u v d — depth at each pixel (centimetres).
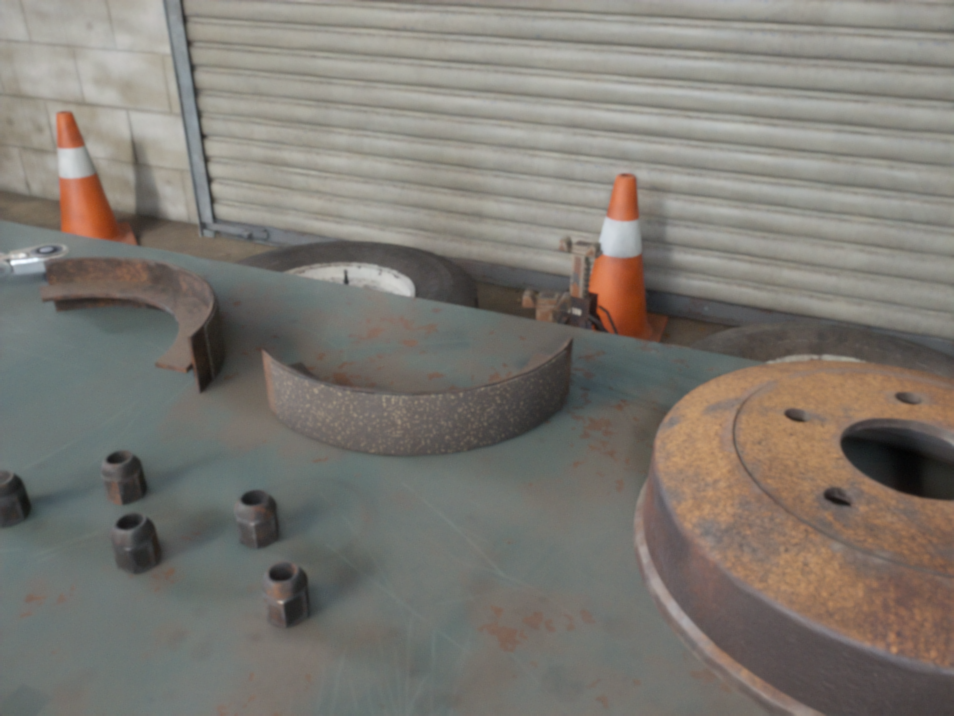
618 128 235.0
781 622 33.8
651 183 238.1
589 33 226.6
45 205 338.9
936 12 194.4
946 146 205.6
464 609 40.5
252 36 267.3
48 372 60.2
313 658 37.8
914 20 196.8
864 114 209.5
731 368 61.2
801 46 208.3
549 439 53.1
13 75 322.9
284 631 39.2
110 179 327.3
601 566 43.1
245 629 39.3
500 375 60.2
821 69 208.9
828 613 33.0
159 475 49.6
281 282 74.4
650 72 225.0
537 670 37.3
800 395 45.2
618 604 40.8
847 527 35.7
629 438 53.3
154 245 301.0
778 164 222.6
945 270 218.1
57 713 35.2
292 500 47.7
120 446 52.2
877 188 216.6
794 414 44.2
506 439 52.8
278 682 36.7
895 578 33.5
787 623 33.6
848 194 219.5
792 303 237.5
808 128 216.7
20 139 336.6
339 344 64.2
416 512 46.8
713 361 62.2
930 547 34.7
